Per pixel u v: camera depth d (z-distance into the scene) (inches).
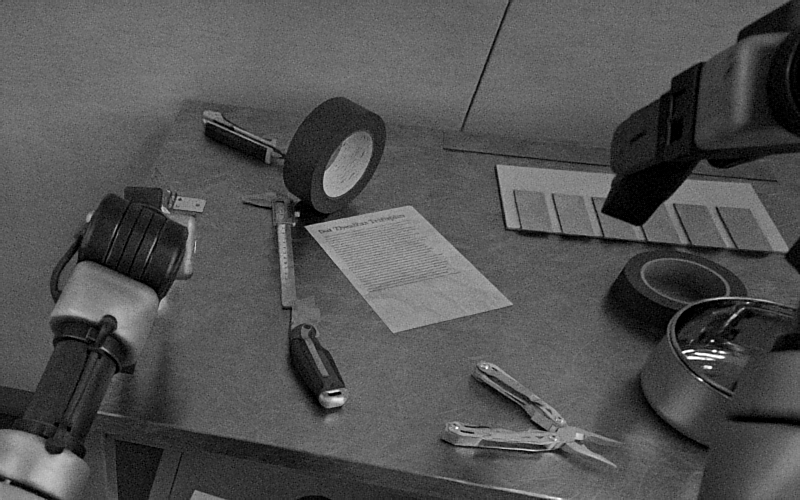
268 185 36.27
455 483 24.71
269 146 37.75
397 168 37.39
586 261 32.44
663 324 29.40
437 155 38.24
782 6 17.24
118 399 26.77
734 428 14.93
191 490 56.12
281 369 27.89
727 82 17.08
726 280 29.98
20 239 54.36
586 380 27.69
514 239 33.48
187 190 35.91
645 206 21.30
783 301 30.70
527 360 28.36
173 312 29.97
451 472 24.78
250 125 40.17
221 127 38.68
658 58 36.51
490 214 34.77
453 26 37.27
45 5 41.07
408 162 37.78
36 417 19.11
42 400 19.27
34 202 51.48
